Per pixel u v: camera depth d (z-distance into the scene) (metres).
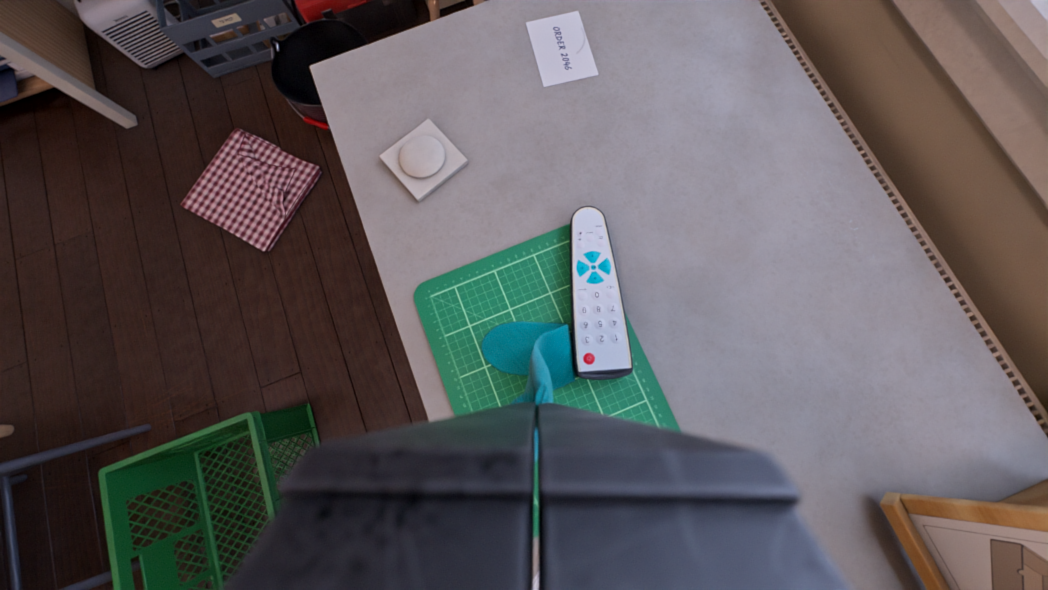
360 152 0.439
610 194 0.419
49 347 1.192
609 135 0.434
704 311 0.390
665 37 0.457
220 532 1.068
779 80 0.441
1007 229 0.411
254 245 1.218
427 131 0.434
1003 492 0.348
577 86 0.448
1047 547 0.262
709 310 0.390
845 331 0.382
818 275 0.394
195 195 1.260
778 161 0.421
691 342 0.384
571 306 0.377
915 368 0.372
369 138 0.443
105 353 1.182
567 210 0.417
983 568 0.294
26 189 1.307
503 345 0.383
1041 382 0.435
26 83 1.273
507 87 0.450
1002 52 0.354
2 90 1.230
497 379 0.379
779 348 0.380
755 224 0.407
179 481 1.036
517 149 0.434
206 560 1.055
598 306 0.369
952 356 0.374
